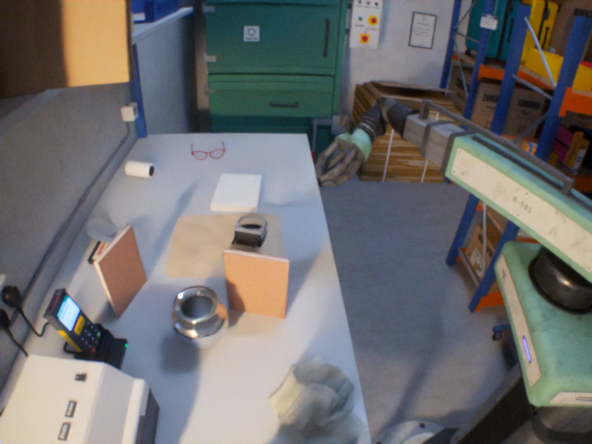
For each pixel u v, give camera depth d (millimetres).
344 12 2225
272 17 2236
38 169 860
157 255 1033
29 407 467
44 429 443
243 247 1077
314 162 2891
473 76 2631
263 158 1537
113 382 549
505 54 2564
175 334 738
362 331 1880
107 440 471
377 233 2561
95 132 1218
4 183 711
